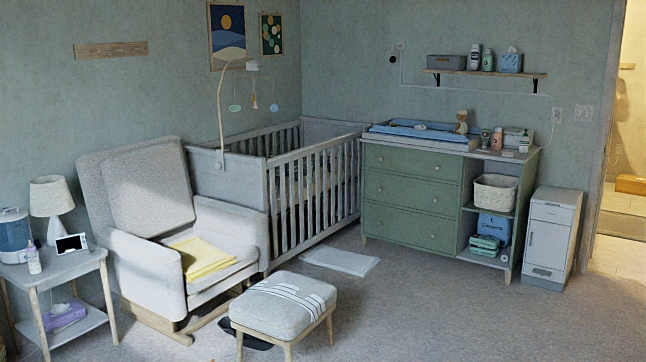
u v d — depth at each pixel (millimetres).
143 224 2933
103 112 2934
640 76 5108
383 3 3859
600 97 3149
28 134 2585
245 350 2688
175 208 3126
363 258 3725
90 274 3029
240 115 3919
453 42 3620
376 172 3695
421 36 3750
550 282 3234
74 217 2883
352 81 4197
